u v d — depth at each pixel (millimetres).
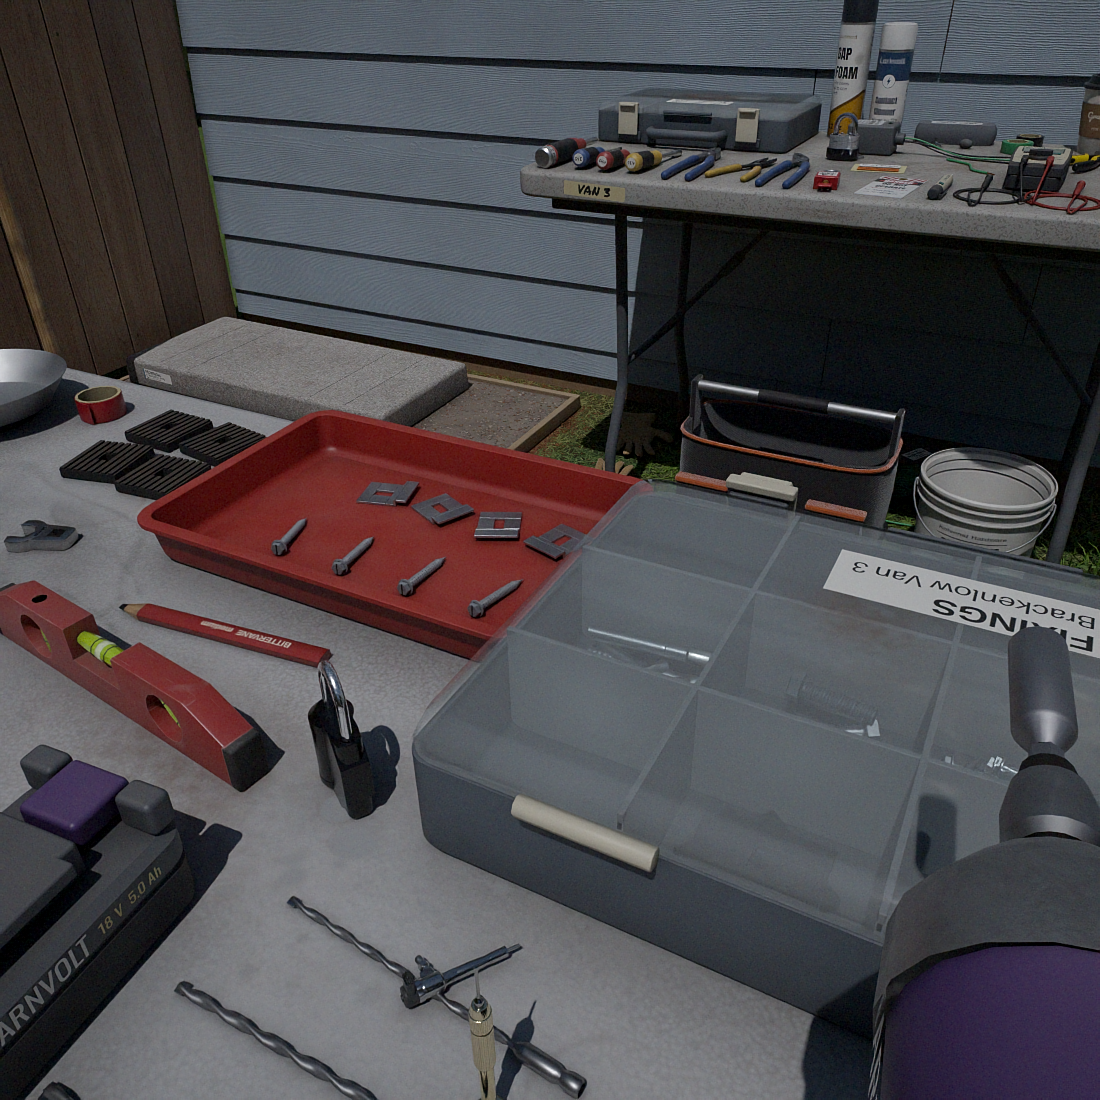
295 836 443
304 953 392
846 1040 357
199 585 620
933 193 1476
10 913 337
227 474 687
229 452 763
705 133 1833
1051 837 167
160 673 480
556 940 395
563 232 2515
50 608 529
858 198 1504
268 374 2596
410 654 556
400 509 691
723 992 374
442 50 2420
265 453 716
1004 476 1858
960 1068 131
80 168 2598
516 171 2491
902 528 2066
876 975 334
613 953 389
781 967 356
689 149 1883
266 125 2800
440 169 2593
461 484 720
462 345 2849
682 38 2142
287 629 578
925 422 2308
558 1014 367
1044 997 132
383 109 2584
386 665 547
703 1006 369
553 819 368
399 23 2444
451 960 388
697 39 2128
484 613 582
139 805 379
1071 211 1385
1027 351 2127
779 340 2379
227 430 796
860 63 1867
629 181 1658
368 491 711
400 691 528
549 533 656
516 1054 350
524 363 2773
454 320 2811
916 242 1527
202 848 438
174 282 2961
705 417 2069
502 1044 358
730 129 1843
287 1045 355
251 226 3006
